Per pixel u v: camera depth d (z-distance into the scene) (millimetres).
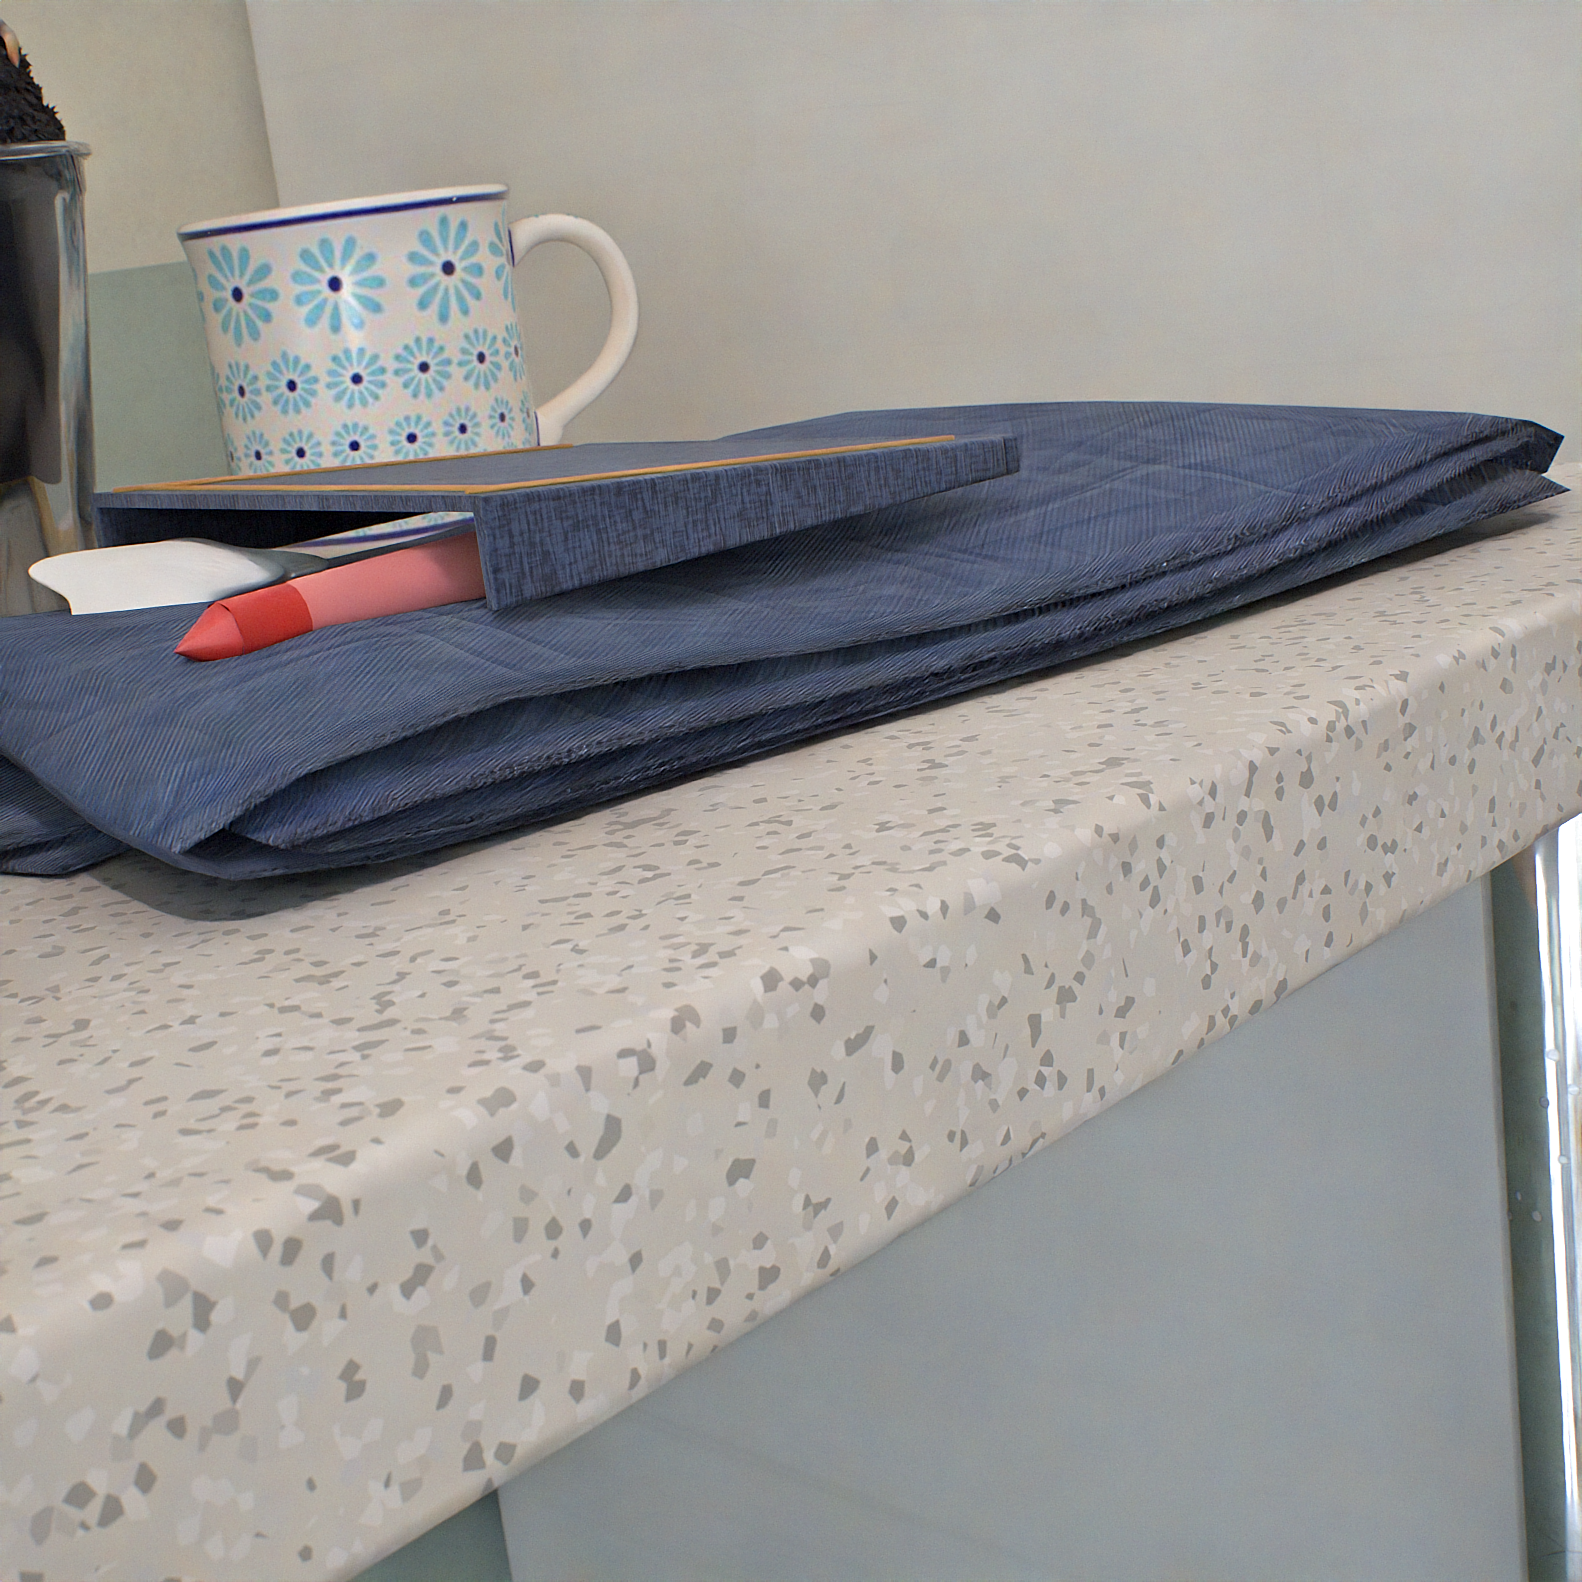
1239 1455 711
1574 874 486
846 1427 831
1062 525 420
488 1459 224
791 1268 254
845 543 430
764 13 693
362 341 593
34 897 318
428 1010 250
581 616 366
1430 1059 630
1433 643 358
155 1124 228
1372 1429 675
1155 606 382
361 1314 212
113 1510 195
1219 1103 682
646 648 345
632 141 742
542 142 769
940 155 663
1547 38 540
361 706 316
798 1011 252
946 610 377
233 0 869
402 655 335
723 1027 244
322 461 601
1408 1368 661
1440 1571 672
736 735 341
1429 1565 674
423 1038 242
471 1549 1008
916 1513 818
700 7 709
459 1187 219
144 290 851
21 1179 218
